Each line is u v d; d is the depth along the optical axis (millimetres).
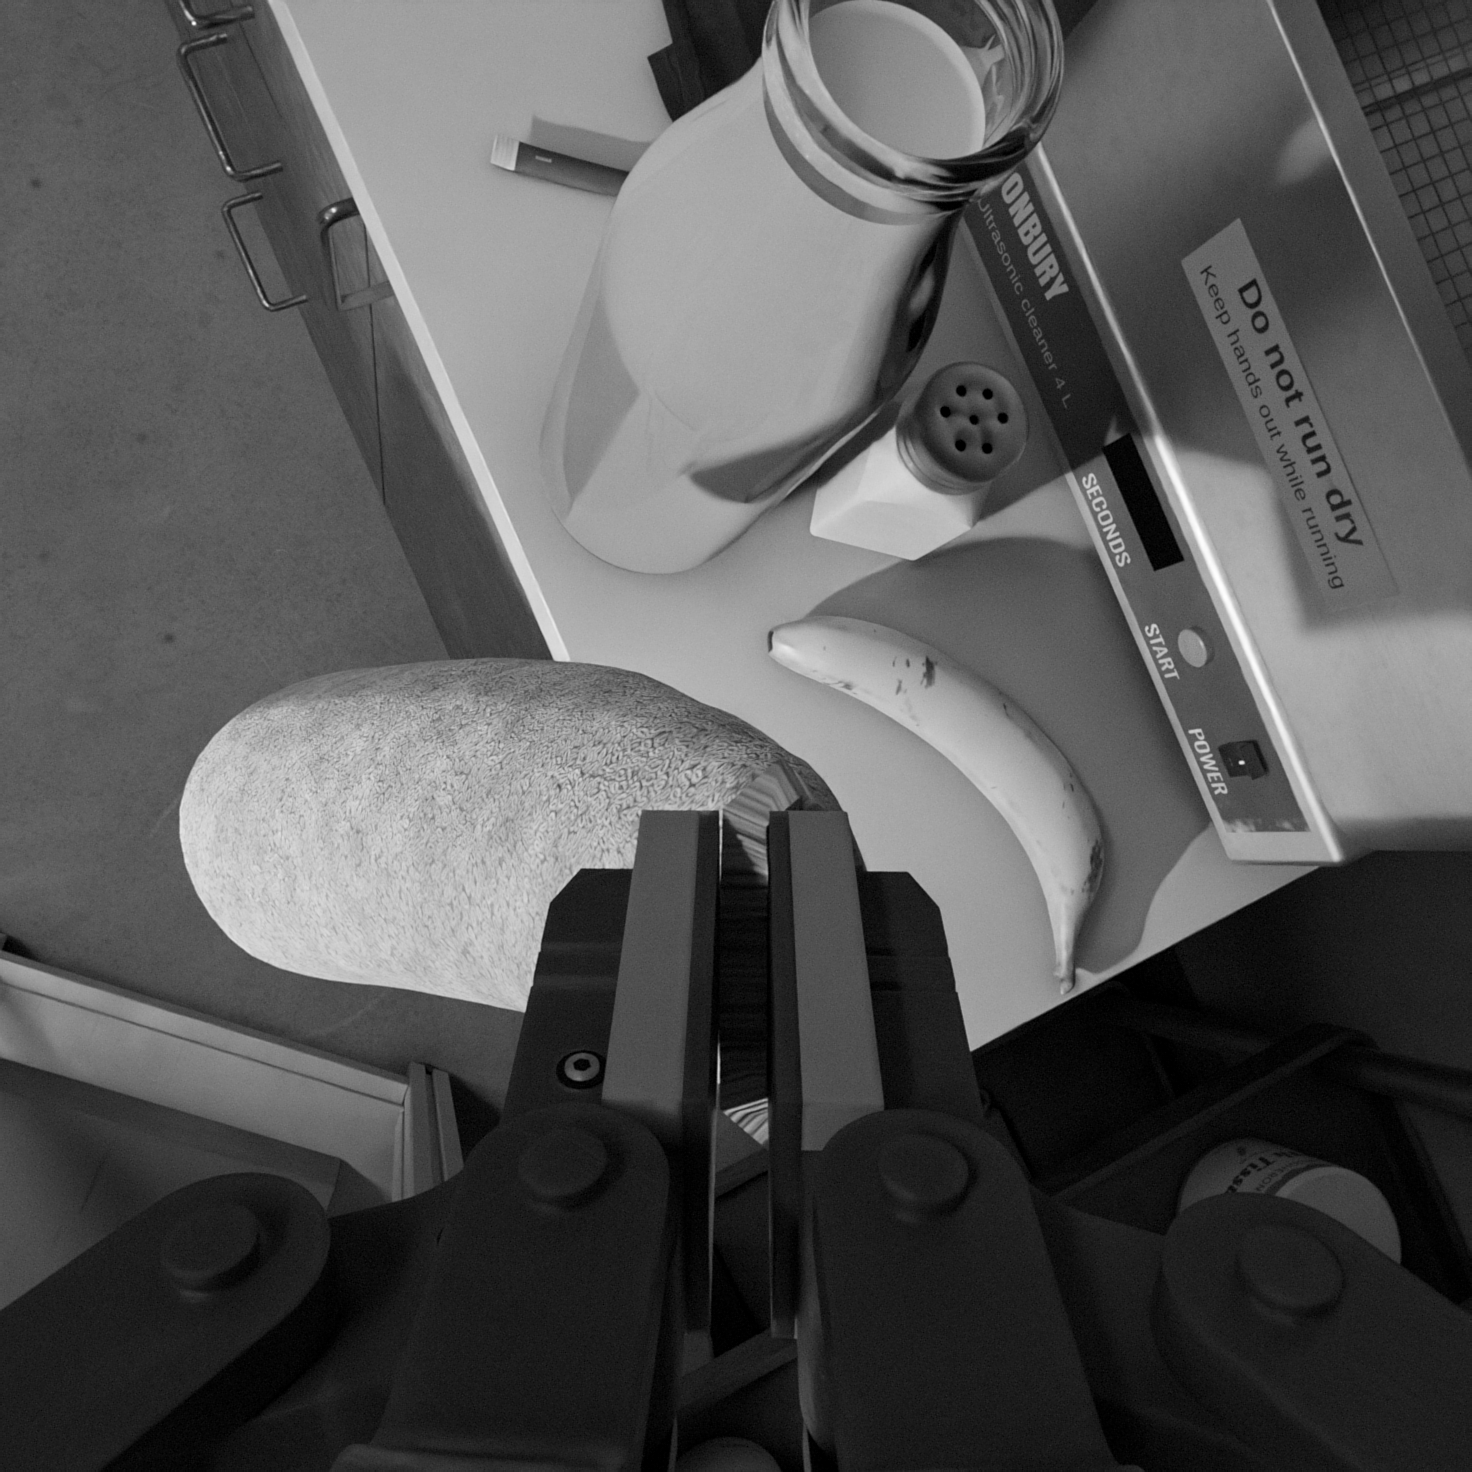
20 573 1286
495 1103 1343
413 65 490
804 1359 80
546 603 485
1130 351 460
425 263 486
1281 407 401
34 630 1285
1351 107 349
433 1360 65
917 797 510
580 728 164
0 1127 1018
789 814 111
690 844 107
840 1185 74
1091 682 530
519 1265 70
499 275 491
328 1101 1166
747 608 501
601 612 489
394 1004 1329
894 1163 74
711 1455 858
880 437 446
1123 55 403
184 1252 69
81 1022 1129
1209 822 536
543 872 155
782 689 502
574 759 158
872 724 508
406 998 1332
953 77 255
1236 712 482
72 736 1285
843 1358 65
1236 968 1311
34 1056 1119
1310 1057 968
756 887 112
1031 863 518
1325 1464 61
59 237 1319
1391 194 350
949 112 254
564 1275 69
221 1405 65
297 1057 1174
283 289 1362
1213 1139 978
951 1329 66
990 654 521
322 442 1358
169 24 1358
